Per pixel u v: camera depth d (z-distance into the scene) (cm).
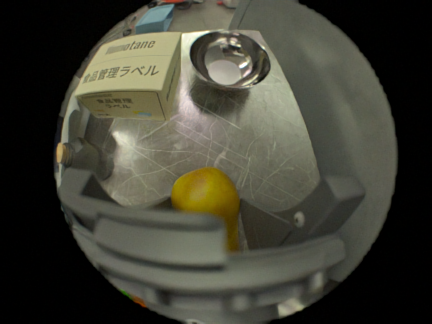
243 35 18.4
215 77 20.7
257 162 20.5
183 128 19.1
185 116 19.3
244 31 23.3
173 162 18.4
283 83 23.1
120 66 11.0
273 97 22.2
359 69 12.9
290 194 20.9
